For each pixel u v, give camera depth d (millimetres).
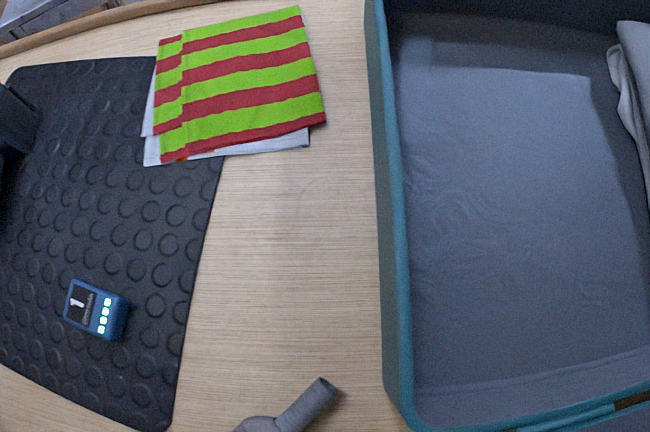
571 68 346
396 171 200
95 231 313
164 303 292
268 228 313
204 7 397
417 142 323
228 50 357
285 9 378
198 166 328
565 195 303
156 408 265
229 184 326
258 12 389
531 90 337
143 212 317
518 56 350
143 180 326
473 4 350
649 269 277
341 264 301
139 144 338
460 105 333
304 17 383
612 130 322
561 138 320
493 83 340
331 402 269
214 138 331
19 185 333
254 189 324
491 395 230
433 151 320
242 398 271
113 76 368
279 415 266
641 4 298
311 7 387
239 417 266
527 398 198
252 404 270
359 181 322
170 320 287
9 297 295
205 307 294
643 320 263
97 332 264
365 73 356
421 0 350
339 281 297
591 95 335
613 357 255
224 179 328
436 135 324
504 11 354
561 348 263
